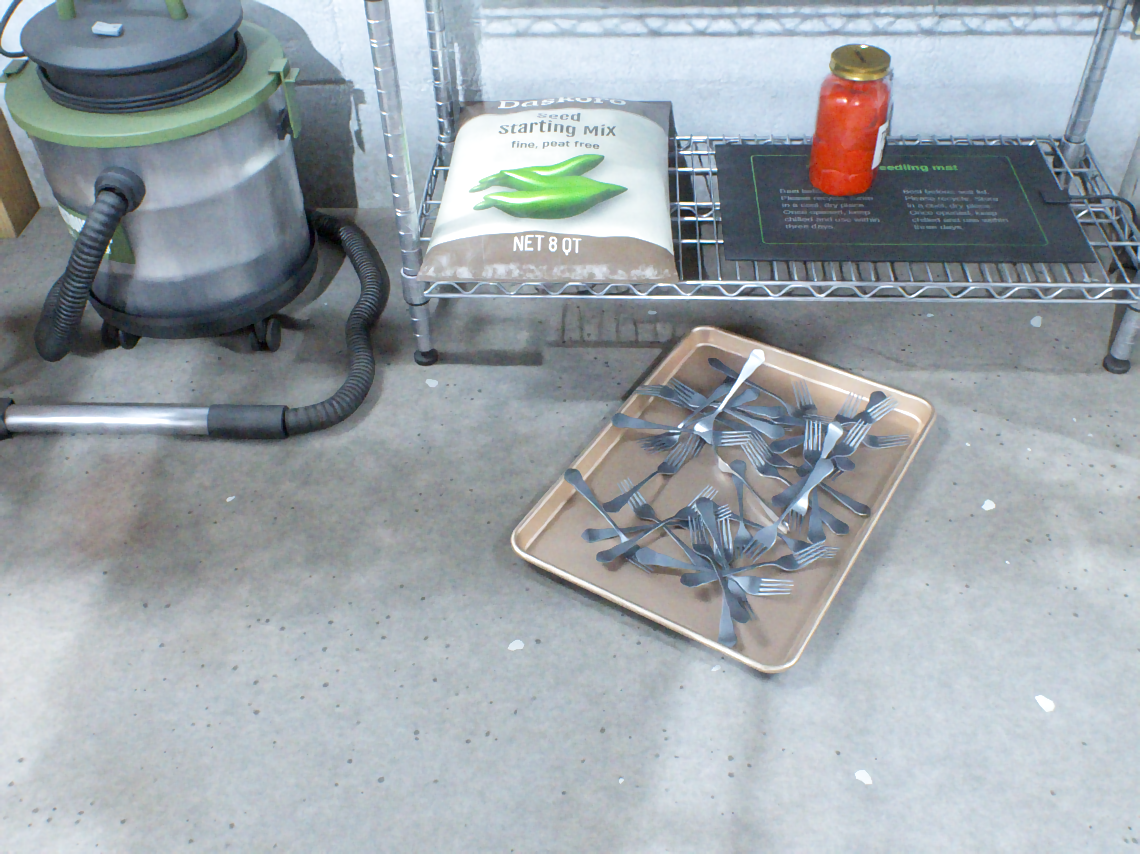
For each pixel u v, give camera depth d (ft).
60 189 4.327
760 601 3.819
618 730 3.472
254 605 3.867
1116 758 3.358
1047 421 4.434
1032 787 3.297
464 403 4.604
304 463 4.372
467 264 4.252
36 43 4.066
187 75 4.131
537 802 3.304
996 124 5.237
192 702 3.588
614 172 4.496
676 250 5.368
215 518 4.171
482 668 3.653
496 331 4.947
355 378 4.573
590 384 4.670
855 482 4.215
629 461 4.329
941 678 3.579
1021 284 4.352
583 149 4.596
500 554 4.006
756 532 4.046
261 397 4.665
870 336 4.852
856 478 4.230
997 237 4.542
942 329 4.874
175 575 3.975
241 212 4.427
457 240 4.300
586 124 4.771
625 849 3.191
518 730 3.482
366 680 3.631
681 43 5.047
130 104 4.075
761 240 4.571
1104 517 4.058
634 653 3.680
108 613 3.859
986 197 4.762
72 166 4.169
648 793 3.315
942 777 3.328
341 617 3.820
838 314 4.971
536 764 3.395
